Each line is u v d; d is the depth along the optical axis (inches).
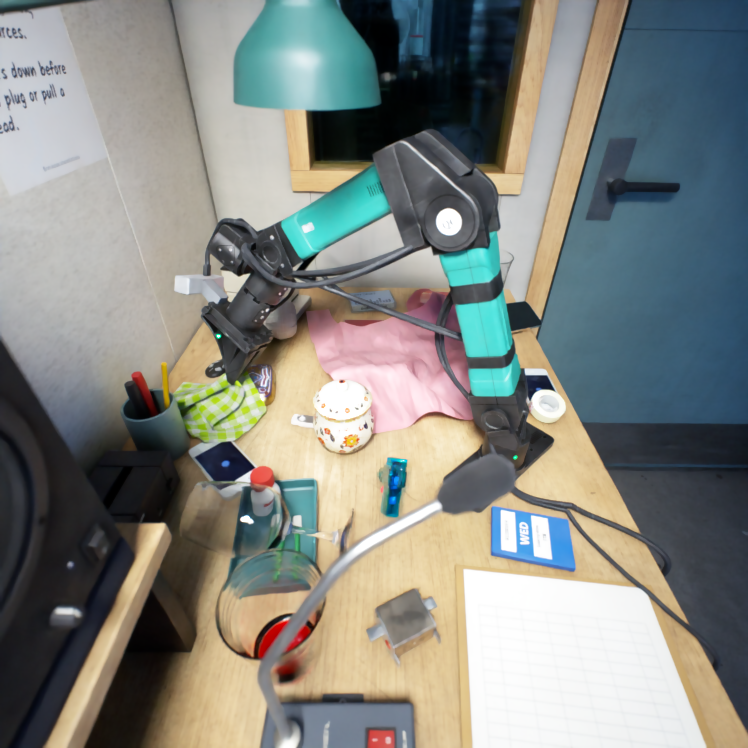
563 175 39.10
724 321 48.87
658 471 63.89
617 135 37.57
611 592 19.61
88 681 9.96
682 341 50.51
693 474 63.53
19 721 8.18
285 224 21.42
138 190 28.41
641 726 15.73
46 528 8.80
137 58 28.12
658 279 45.76
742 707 40.99
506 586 19.77
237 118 36.81
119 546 11.56
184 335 35.46
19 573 7.98
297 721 14.53
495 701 16.28
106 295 25.17
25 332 19.39
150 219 29.96
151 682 16.76
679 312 48.17
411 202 17.48
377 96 14.71
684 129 37.29
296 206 41.22
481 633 18.16
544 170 39.28
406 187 17.27
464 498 9.23
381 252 43.98
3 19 17.80
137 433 23.69
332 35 13.05
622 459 62.85
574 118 36.39
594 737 15.46
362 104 14.04
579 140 37.39
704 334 49.92
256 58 13.01
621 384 54.42
